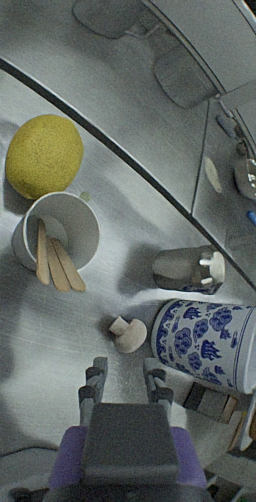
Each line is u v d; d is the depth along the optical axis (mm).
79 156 175
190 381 361
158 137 352
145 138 327
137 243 293
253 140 217
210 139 517
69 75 232
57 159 150
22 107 189
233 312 230
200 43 134
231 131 609
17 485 93
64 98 227
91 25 248
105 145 292
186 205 388
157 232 324
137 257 291
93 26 251
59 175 159
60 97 224
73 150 163
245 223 631
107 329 247
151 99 354
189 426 356
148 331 293
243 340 190
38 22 190
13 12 157
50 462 139
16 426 149
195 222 419
